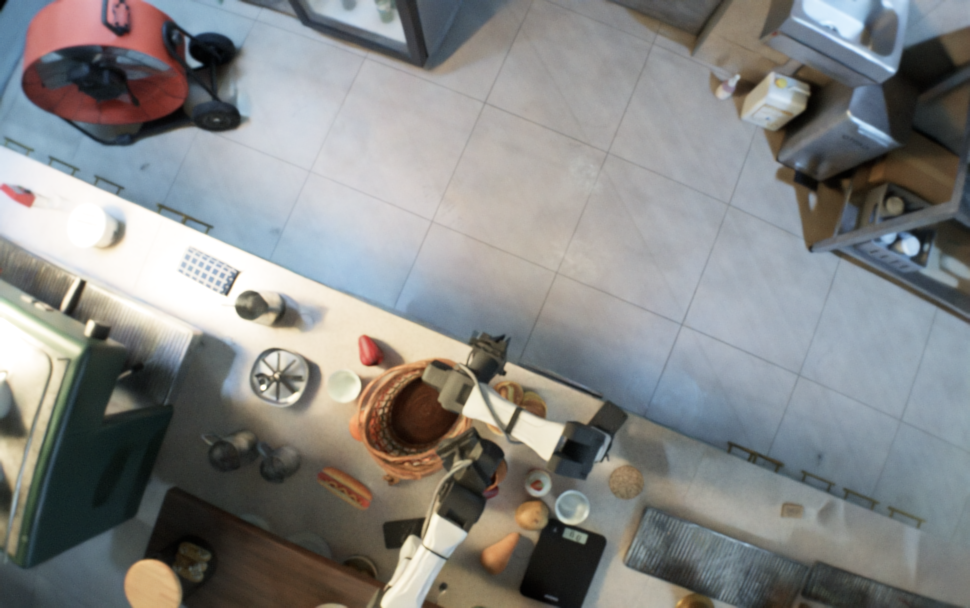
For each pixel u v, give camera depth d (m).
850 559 1.257
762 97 2.020
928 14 1.413
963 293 1.989
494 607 1.247
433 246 2.194
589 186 2.211
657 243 2.201
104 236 1.227
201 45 1.965
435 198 2.204
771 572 1.231
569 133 2.221
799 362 2.182
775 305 2.193
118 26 1.543
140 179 2.200
